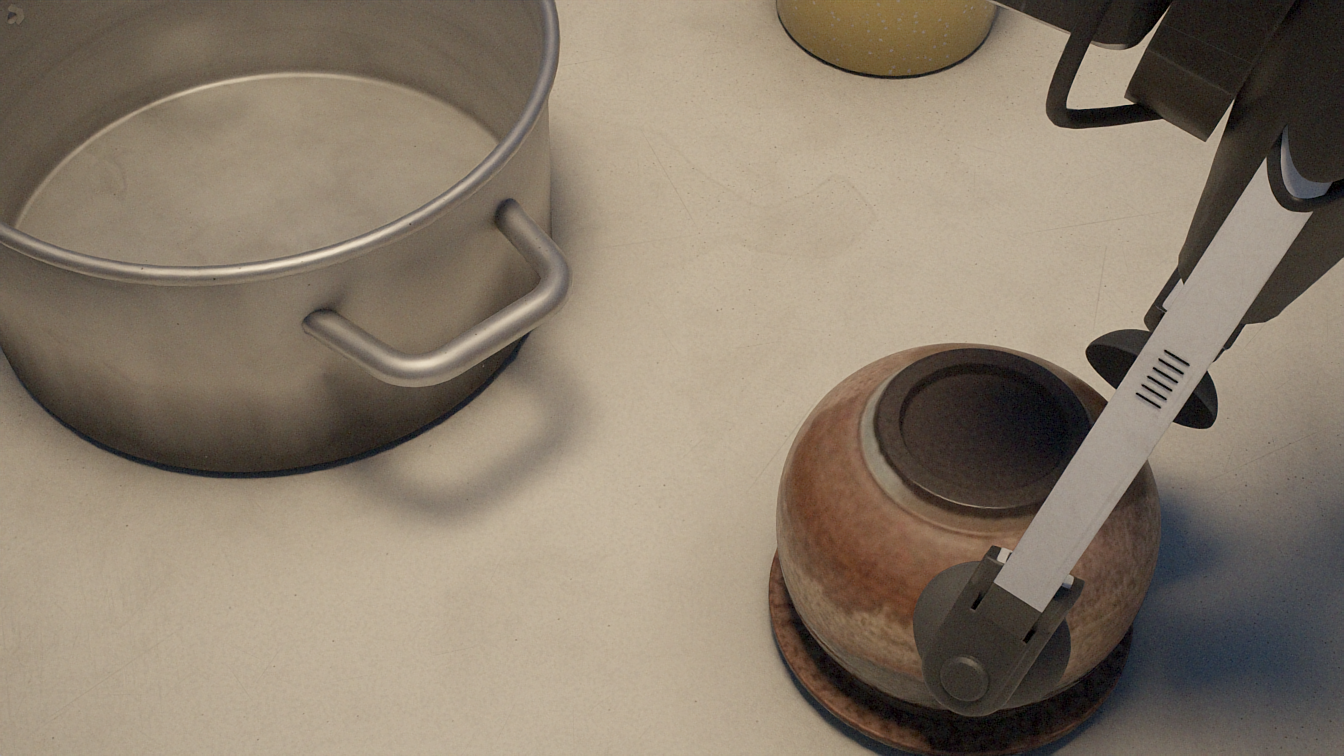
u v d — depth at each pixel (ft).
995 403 1.811
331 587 2.013
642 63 2.515
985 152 2.421
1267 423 2.160
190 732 1.907
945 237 2.330
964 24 2.467
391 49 2.425
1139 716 1.930
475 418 2.152
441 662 1.959
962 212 2.356
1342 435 2.151
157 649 1.965
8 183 2.285
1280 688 1.951
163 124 2.418
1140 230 2.341
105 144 2.395
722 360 2.208
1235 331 1.761
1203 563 2.043
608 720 1.920
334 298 1.915
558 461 2.117
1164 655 1.973
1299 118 1.259
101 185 2.351
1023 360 1.829
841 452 1.795
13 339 2.069
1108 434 1.424
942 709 1.821
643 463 2.116
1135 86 1.375
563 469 2.110
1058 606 1.546
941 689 1.636
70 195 2.340
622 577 2.025
